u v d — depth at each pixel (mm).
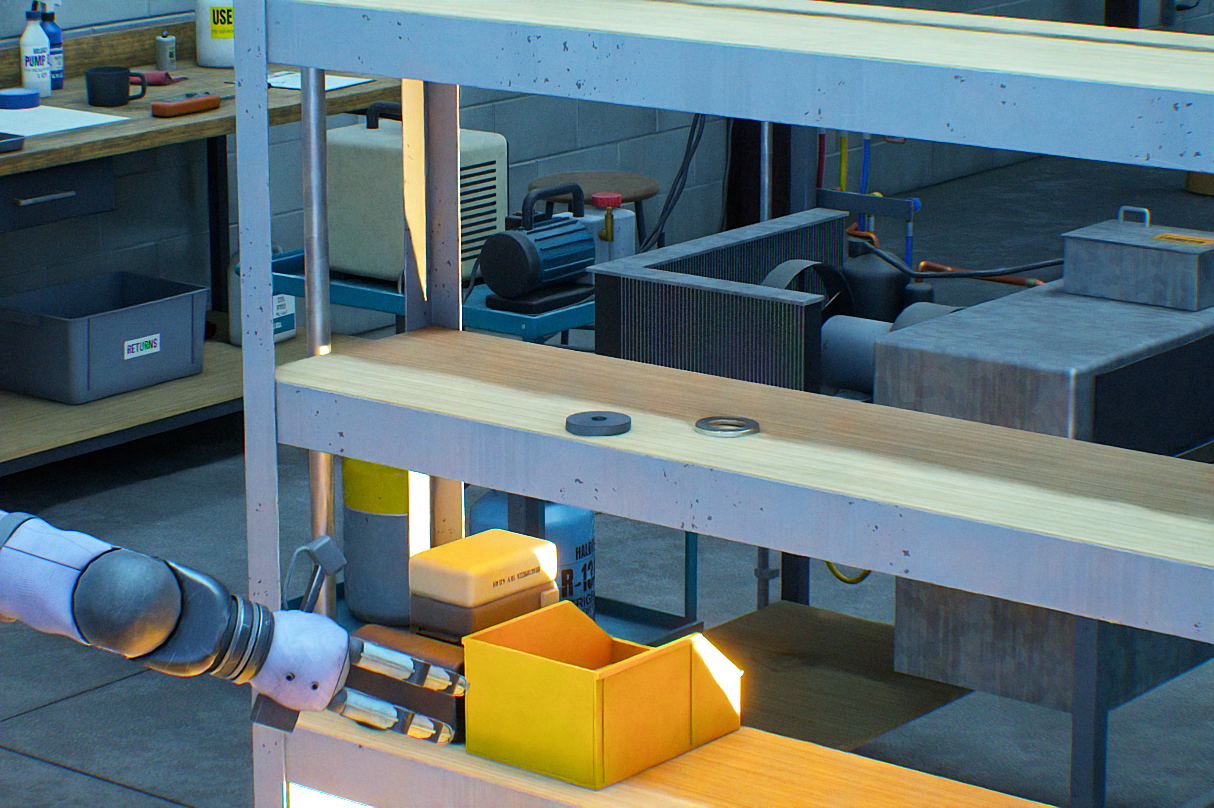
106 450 8497
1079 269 5548
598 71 2496
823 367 5581
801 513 2446
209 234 9228
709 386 2735
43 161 7610
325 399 2742
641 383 2747
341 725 2827
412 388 2738
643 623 6642
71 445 7864
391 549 6578
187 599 2368
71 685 6696
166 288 8513
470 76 2579
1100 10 12804
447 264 2946
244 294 2777
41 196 7685
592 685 2652
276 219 9427
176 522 7844
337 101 8343
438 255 2951
